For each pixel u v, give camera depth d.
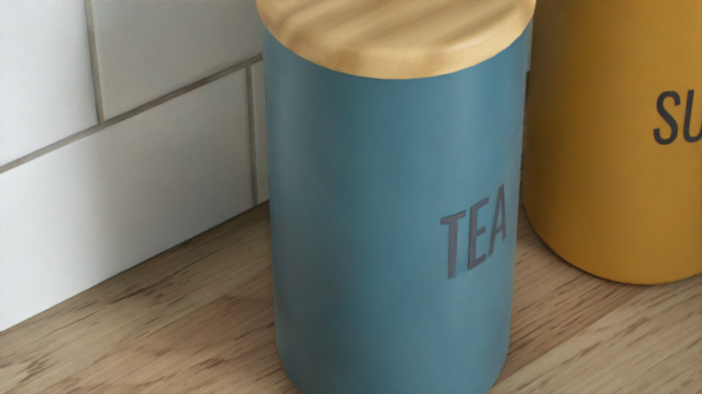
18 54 0.528
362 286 0.496
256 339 0.570
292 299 0.524
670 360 0.557
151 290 0.594
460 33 0.452
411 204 0.477
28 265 0.570
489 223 0.499
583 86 0.557
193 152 0.600
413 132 0.463
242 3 0.584
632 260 0.583
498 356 0.541
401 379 0.515
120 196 0.585
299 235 0.504
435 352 0.512
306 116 0.474
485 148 0.479
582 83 0.556
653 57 0.536
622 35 0.536
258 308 0.584
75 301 0.589
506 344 0.550
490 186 0.490
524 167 0.627
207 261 0.607
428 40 0.449
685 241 0.580
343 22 0.458
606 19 0.536
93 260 0.590
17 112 0.538
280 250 0.522
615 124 0.555
